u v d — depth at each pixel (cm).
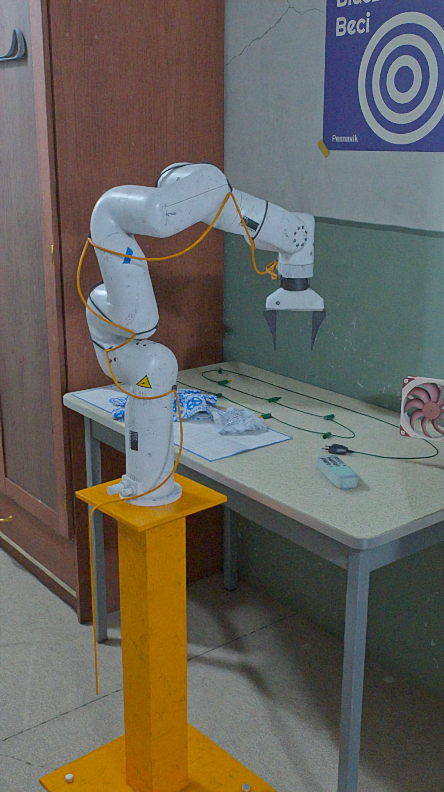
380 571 241.7
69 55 223.7
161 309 259.1
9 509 295.7
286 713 227.6
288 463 191.1
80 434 252.0
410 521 163.6
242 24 246.1
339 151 226.2
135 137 240.7
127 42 232.7
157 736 190.5
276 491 176.6
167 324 261.7
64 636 261.5
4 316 268.2
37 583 291.5
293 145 238.8
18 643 257.9
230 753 213.1
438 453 197.1
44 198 233.4
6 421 281.2
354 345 234.2
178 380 252.3
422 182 207.5
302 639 260.2
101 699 233.0
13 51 233.8
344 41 218.1
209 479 199.0
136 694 190.4
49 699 232.9
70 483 255.1
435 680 232.8
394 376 225.1
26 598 282.3
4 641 258.9
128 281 160.8
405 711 228.5
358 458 194.0
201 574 293.8
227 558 283.4
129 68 234.8
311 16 225.5
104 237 159.9
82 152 232.1
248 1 242.6
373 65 212.4
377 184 218.3
